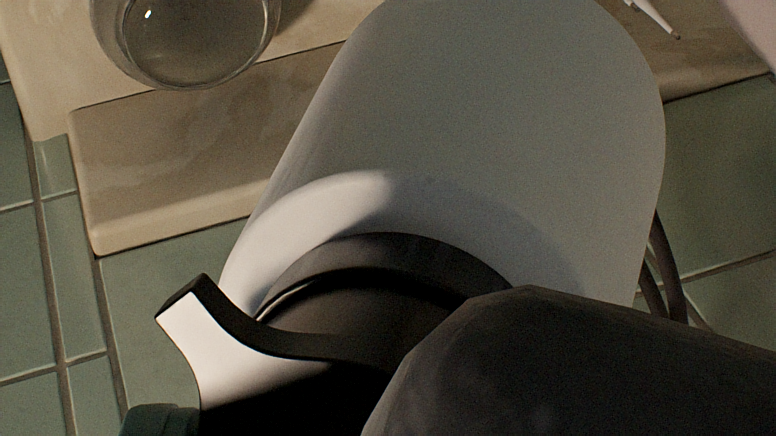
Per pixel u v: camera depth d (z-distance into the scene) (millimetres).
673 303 417
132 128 607
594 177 214
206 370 165
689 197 542
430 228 189
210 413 167
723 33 616
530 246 188
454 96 215
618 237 212
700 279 502
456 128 204
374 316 169
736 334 476
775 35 512
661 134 271
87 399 487
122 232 553
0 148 628
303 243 196
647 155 250
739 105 590
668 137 577
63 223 576
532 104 220
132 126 608
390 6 276
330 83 250
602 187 214
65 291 538
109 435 471
